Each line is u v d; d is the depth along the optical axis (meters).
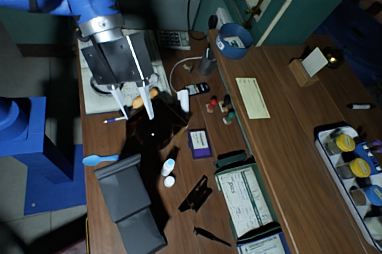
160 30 1.015
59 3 0.384
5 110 0.616
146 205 0.462
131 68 0.374
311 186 0.529
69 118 1.482
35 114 0.731
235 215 0.702
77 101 1.552
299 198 0.506
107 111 0.758
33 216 1.187
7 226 1.139
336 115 0.672
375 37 1.337
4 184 1.217
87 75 0.786
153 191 0.683
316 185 0.535
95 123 0.731
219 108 0.902
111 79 0.414
